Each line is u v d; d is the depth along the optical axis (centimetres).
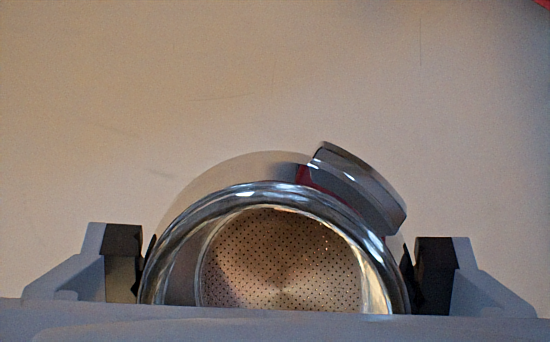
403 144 40.7
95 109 39.5
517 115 40.3
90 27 38.0
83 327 10.6
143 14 37.9
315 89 39.5
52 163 40.4
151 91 39.2
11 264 42.3
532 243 43.0
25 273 42.6
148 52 38.5
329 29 38.5
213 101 39.5
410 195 41.7
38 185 40.8
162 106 39.5
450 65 39.3
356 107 39.9
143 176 40.8
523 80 39.7
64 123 39.6
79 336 10.4
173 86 39.2
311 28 38.4
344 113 40.0
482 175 41.5
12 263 42.3
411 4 38.1
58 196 41.0
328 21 38.3
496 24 38.6
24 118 39.5
